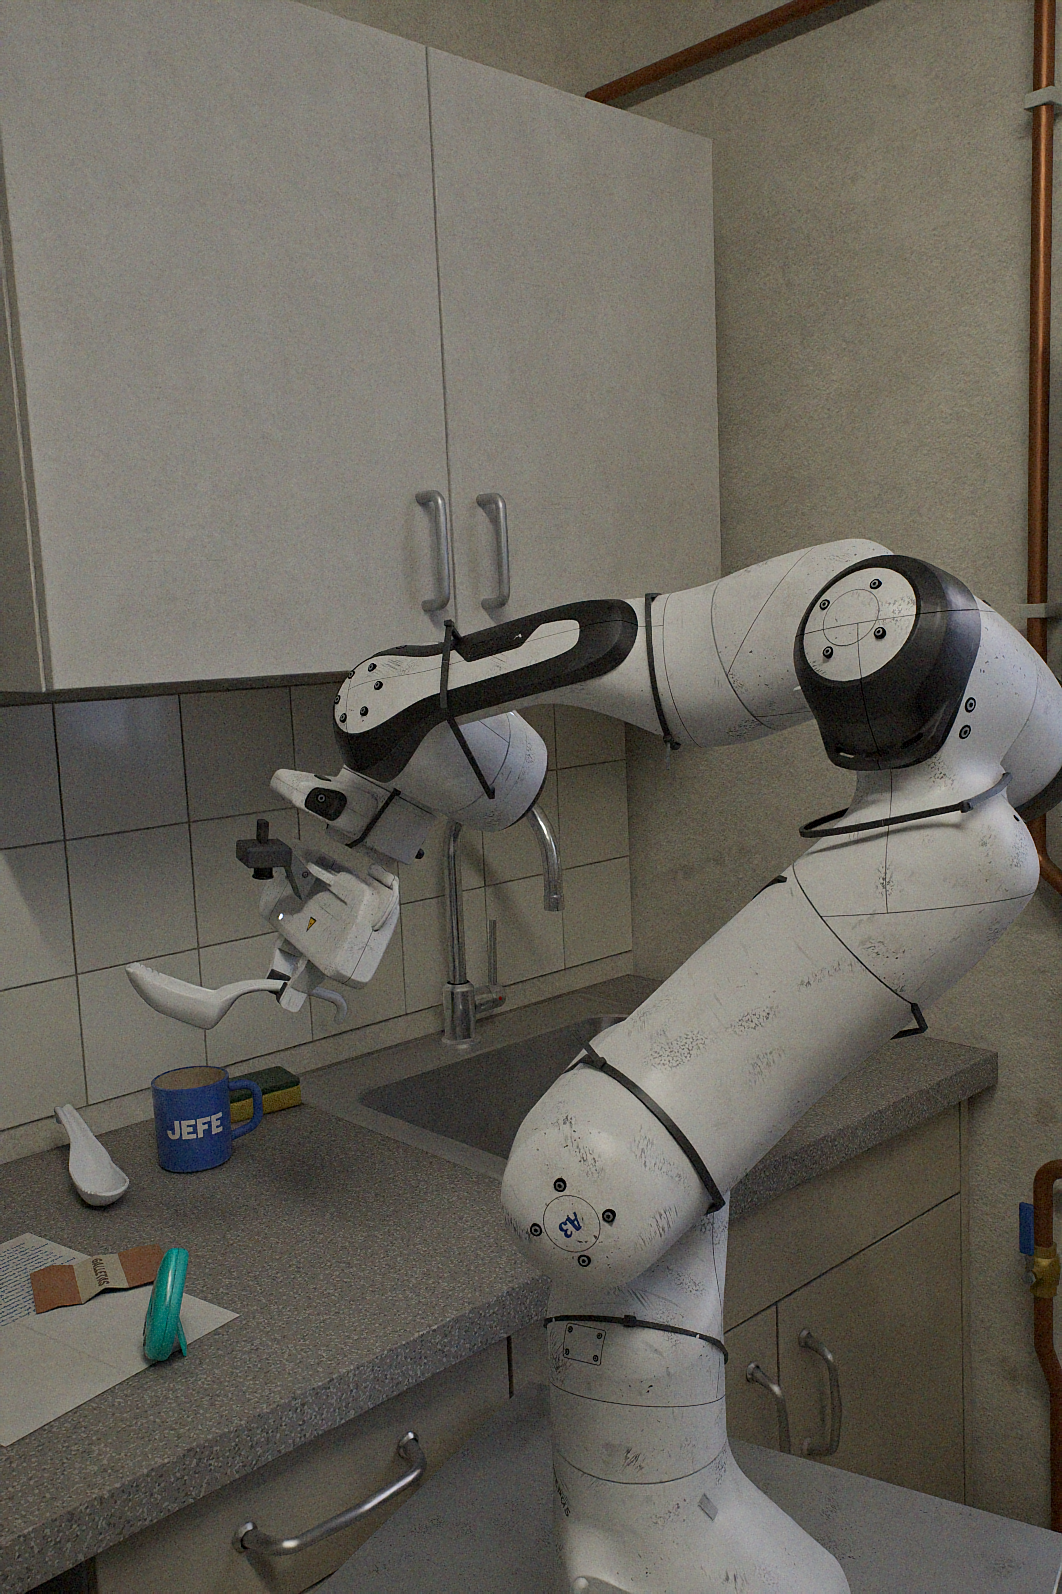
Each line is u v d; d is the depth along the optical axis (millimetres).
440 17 1790
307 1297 1150
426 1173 1398
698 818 2029
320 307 1316
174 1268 1050
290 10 1275
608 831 2099
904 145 1669
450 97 1408
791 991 749
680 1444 819
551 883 1649
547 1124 752
